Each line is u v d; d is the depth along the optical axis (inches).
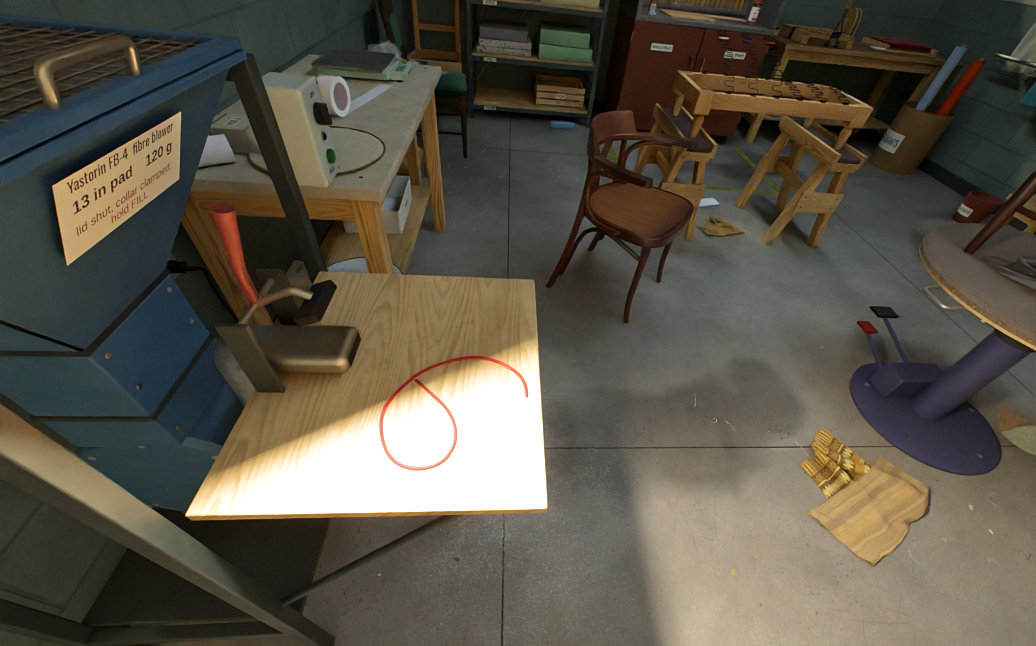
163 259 24.78
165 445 26.91
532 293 34.50
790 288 89.45
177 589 33.68
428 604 42.61
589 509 51.18
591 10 125.76
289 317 27.31
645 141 72.32
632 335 74.19
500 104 143.06
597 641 41.75
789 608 45.52
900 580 48.73
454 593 43.51
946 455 60.73
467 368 28.15
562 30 131.57
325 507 20.89
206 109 22.79
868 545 51.07
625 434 59.36
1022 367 78.19
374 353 28.30
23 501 30.55
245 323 22.32
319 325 29.65
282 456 22.56
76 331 19.47
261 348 22.82
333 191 39.44
